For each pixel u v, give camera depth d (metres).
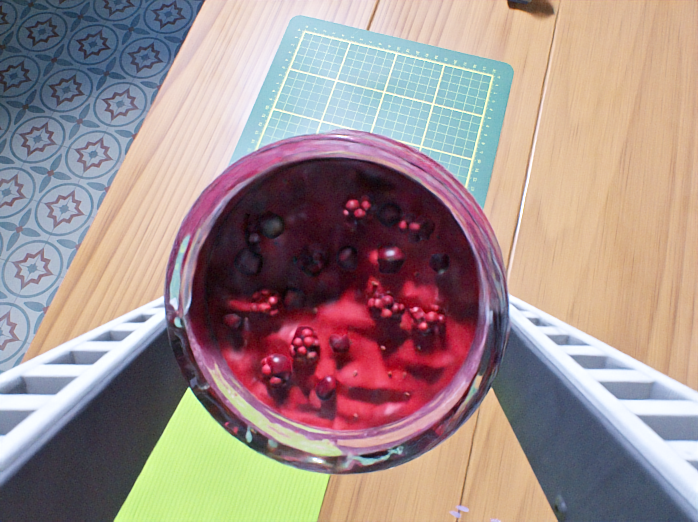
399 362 0.088
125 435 0.067
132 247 0.388
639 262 0.383
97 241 0.390
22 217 1.333
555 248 0.387
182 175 0.409
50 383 0.062
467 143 0.416
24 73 1.491
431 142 0.416
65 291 0.377
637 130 0.422
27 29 1.548
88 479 0.057
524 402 0.077
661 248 0.386
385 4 0.470
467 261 0.083
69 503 0.053
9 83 1.479
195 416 0.343
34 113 1.444
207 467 0.332
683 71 0.443
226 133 0.423
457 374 0.086
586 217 0.396
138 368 0.071
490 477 0.332
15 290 1.265
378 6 0.469
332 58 0.446
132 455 0.069
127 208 0.400
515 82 0.439
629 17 0.464
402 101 0.430
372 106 0.429
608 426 0.052
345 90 0.434
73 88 1.473
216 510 0.323
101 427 0.060
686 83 0.438
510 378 0.083
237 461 0.333
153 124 0.426
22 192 1.358
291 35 0.455
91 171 1.379
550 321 0.083
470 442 0.340
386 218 0.083
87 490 0.057
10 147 1.406
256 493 0.327
